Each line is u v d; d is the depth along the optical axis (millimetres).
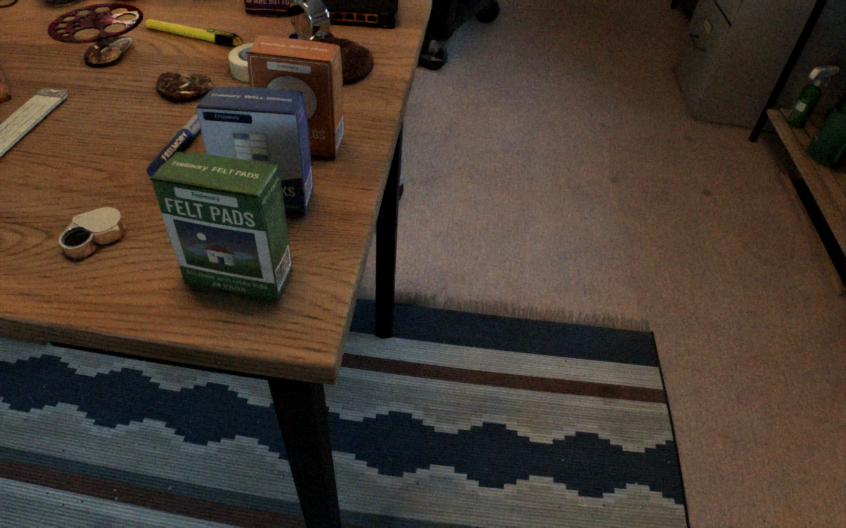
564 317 1383
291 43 475
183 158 361
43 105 552
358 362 1252
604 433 1173
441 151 1811
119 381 1169
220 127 414
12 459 1030
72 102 567
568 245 1560
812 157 1706
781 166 1916
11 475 1009
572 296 1435
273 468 1073
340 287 424
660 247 1583
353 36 702
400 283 1424
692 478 1119
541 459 1125
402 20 744
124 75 609
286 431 516
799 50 1752
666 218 1671
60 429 1082
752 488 1109
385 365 1252
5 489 990
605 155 1866
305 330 395
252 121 409
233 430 1118
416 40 706
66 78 599
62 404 1119
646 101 2136
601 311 1408
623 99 2130
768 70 1901
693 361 1321
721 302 1456
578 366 1285
